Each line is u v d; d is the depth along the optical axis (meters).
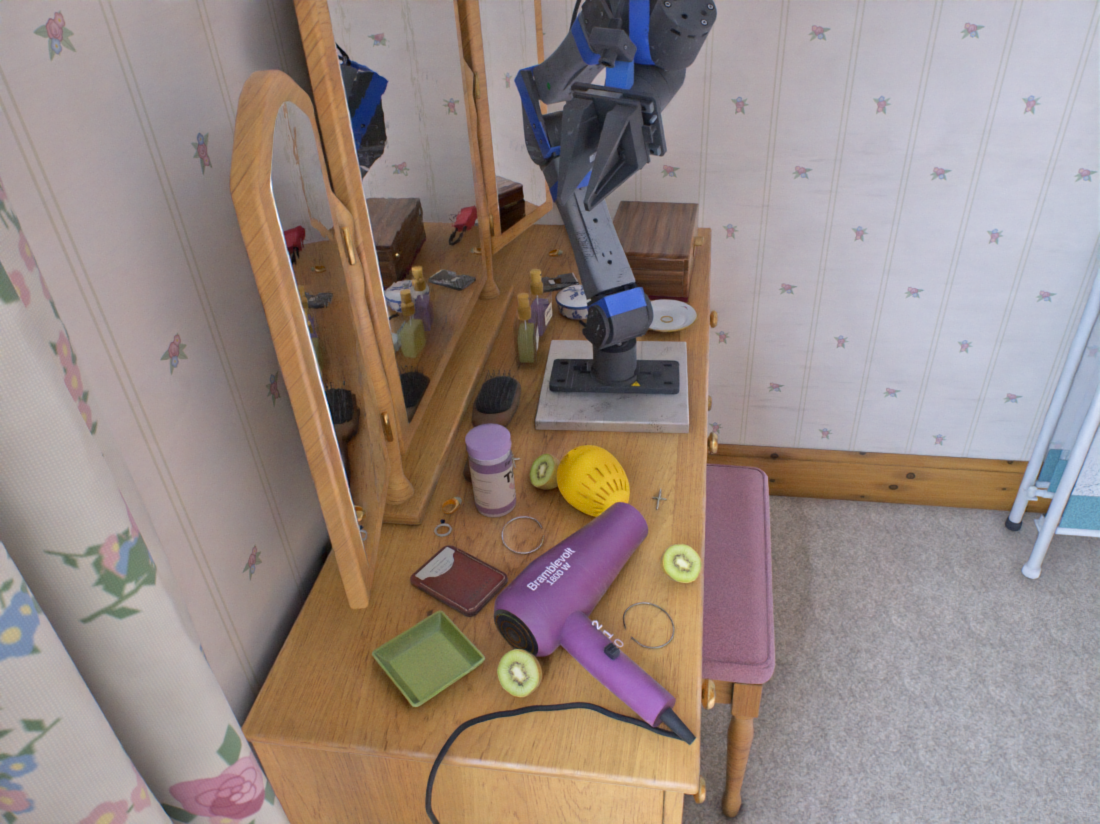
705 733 1.633
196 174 0.757
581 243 1.155
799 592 1.902
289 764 0.878
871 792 1.523
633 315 1.158
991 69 1.525
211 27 0.768
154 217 0.701
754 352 1.944
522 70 1.134
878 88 1.572
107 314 0.651
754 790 1.537
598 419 1.185
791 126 1.636
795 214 1.738
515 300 1.509
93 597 0.436
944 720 1.631
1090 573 1.906
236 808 0.564
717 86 1.614
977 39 1.500
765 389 1.999
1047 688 1.676
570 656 0.887
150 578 0.449
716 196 1.741
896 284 1.794
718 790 1.540
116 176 0.653
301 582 1.008
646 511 1.057
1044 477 1.932
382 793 0.884
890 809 1.497
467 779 0.842
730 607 1.293
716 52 1.578
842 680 1.713
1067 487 1.745
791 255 1.792
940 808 1.494
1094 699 1.651
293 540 0.982
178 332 0.742
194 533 0.782
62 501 0.401
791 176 1.693
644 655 0.883
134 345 0.685
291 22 0.915
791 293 1.843
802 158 1.669
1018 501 1.976
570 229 1.166
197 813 0.559
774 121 1.636
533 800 0.846
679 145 1.691
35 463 0.385
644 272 1.457
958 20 1.487
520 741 0.810
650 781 0.772
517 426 1.211
